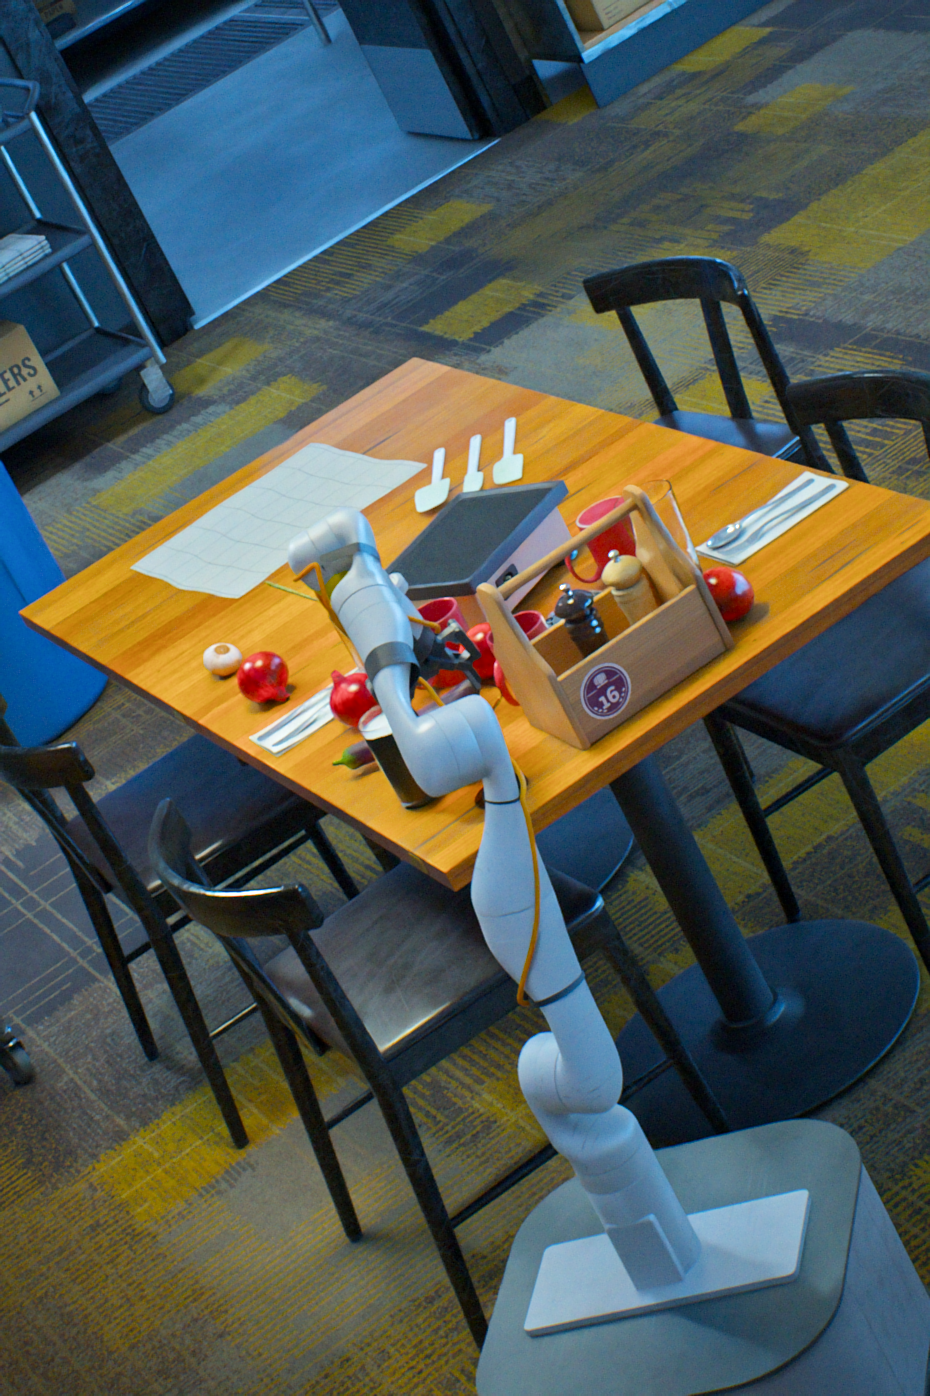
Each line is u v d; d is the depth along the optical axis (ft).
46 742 22.776
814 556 14.109
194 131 37.313
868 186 25.393
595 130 30.100
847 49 28.798
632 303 18.633
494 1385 12.396
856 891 16.285
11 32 29.125
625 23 30.497
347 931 14.989
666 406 18.865
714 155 27.836
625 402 23.654
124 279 29.948
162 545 17.988
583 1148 12.242
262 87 37.724
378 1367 14.553
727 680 13.501
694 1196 12.892
